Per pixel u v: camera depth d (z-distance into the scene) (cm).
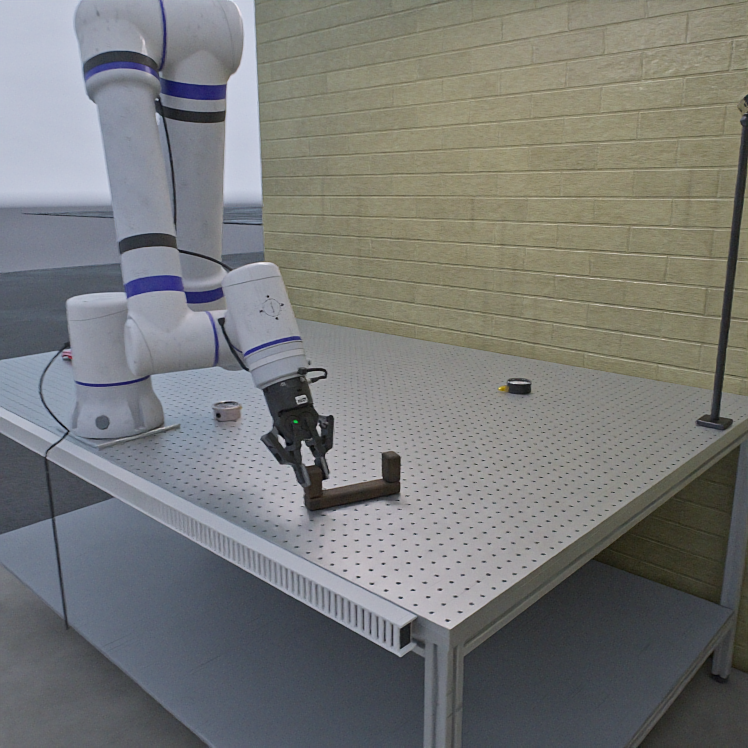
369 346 243.1
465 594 94.6
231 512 119.1
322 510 119.6
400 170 255.7
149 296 121.1
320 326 278.9
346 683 163.1
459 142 236.0
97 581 206.3
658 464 138.3
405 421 164.9
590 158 205.6
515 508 119.9
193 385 196.4
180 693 160.2
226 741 146.1
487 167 230.2
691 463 142.2
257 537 111.2
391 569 101.0
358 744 145.1
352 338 256.3
